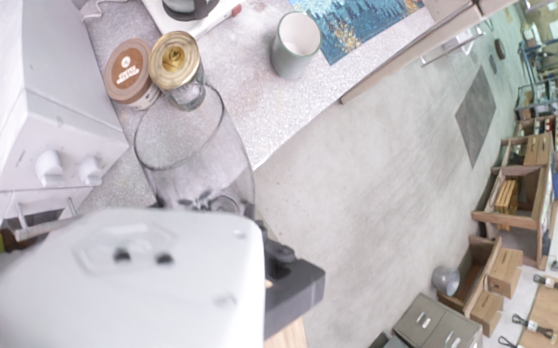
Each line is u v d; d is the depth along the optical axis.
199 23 0.346
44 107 0.126
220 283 0.052
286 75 0.404
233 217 0.097
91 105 0.242
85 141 0.215
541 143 1.287
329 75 0.445
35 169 0.140
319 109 0.440
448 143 1.713
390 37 0.487
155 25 0.360
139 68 0.278
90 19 0.316
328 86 0.444
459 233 1.772
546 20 2.067
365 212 1.487
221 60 0.395
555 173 1.109
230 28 0.397
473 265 1.846
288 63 0.359
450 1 0.458
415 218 1.604
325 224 1.418
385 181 1.526
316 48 0.351
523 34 2.987
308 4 0.433
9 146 0.088
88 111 0.227
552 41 1.543
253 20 0.407
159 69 0.258
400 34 0.496
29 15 0.095
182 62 0.265
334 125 1.430
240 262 0.064
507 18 2.548
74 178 0.243
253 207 0.158
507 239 1.610
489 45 2.083
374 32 0.473
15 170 0.109
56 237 0.055
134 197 0.359
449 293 1.508
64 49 0.190
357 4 0.463
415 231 1.606
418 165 1.608
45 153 0.148
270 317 0.073
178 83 0.264
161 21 0.328
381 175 1.517
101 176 0.323
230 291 0.051
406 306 1.606
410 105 1.592
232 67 0.400
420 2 0.523
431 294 1.685
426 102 1.641
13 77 0.083
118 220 0.078
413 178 1.594
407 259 1.591
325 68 0.443
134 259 0.054
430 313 1.388
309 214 1.393
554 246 0.929
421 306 1.510
